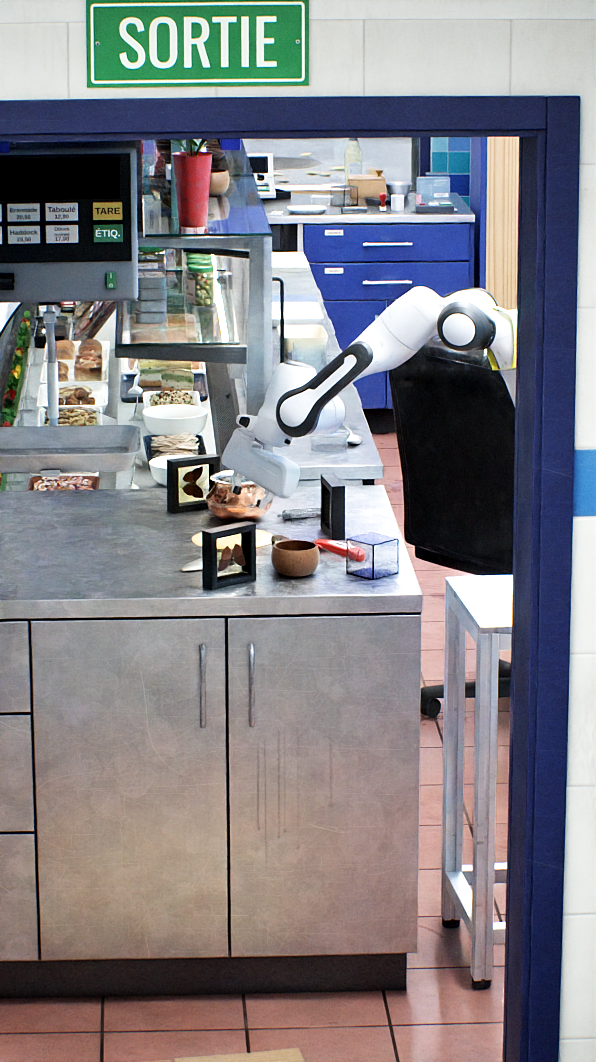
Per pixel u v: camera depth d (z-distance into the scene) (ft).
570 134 12.934
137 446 19.691
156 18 12.732
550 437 13.270
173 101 12.802
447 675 20.953
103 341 28.997
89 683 19.476
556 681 13.558
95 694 19.497
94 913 19.881
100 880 19.824
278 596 19.396
